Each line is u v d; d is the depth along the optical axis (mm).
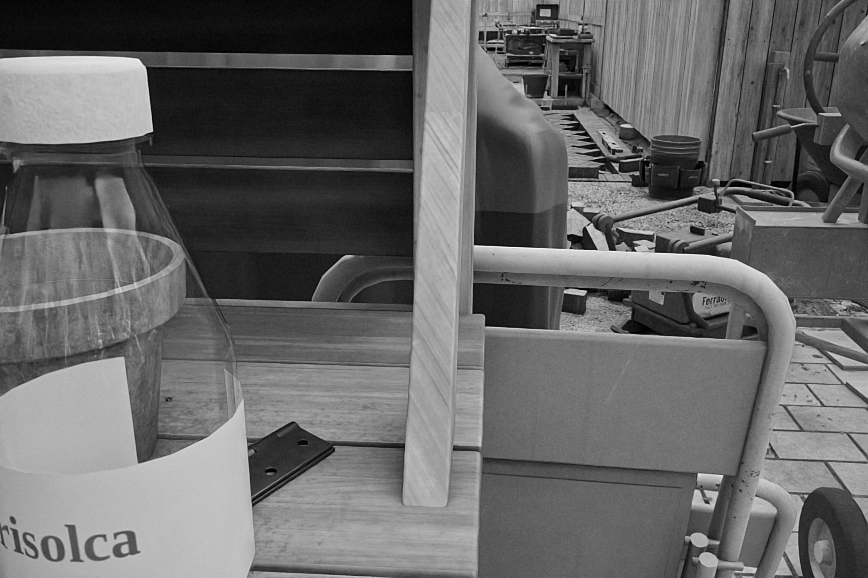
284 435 427
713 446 769
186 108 626
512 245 1540
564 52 11809
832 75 5114
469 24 510
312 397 484
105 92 173
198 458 195
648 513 848
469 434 443
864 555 1464
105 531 186
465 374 516
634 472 823
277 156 634
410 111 615
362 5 592
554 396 760
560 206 1588
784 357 696
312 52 606
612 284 702
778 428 2305
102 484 182
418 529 362
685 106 5661
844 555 1482
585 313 3153
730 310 2299
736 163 5322
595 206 4879
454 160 436
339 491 390
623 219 2787
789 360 701
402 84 609
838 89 1749
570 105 10164
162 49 612
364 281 733
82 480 181
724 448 768
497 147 1517
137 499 186
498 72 1541
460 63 456
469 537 357
